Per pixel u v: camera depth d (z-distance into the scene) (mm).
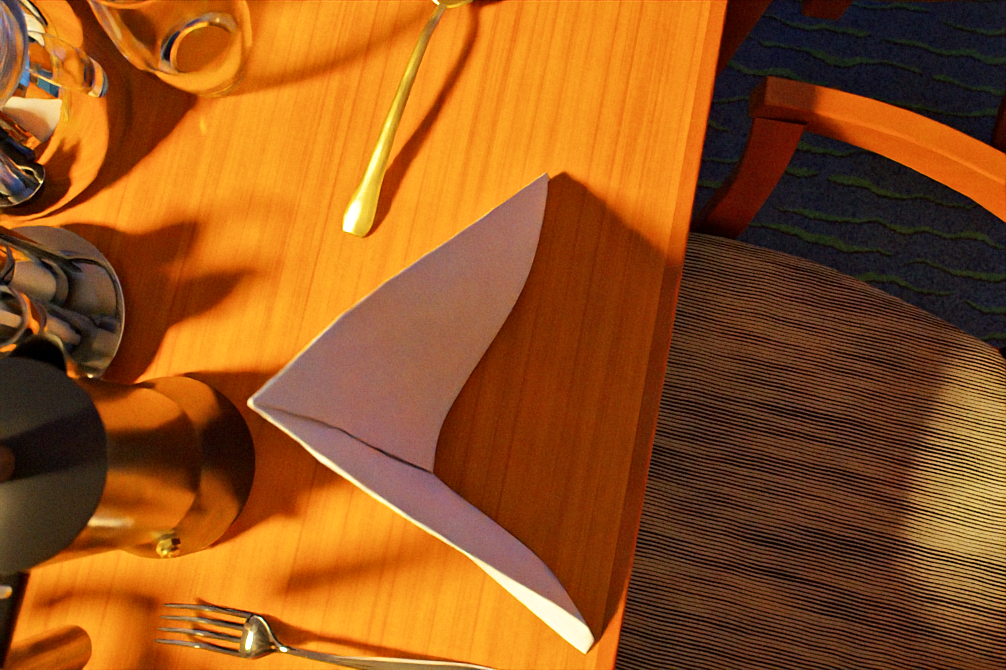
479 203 559
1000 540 773
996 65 1363
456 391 518
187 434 451
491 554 446
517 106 570
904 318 811
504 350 544
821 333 804
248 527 528
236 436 507
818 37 1374
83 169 542
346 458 372
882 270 1311
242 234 558
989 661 759
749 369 798
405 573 522
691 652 760
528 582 465
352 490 531
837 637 760
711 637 761
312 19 582
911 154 677
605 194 559
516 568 462
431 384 487
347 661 499
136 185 564
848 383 795
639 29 578
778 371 798
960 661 757
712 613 764
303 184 563
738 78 1364
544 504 528
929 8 1379
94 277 535
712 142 1348
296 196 562
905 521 775
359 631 517
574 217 557
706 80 571
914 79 1360
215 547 526
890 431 788
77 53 520
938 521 775
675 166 562
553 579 502
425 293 441
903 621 761
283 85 574
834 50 1370
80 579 524
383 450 436
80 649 426
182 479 436
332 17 582
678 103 569
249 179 564
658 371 540
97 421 353
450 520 428
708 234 872
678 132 566
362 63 576
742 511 777
